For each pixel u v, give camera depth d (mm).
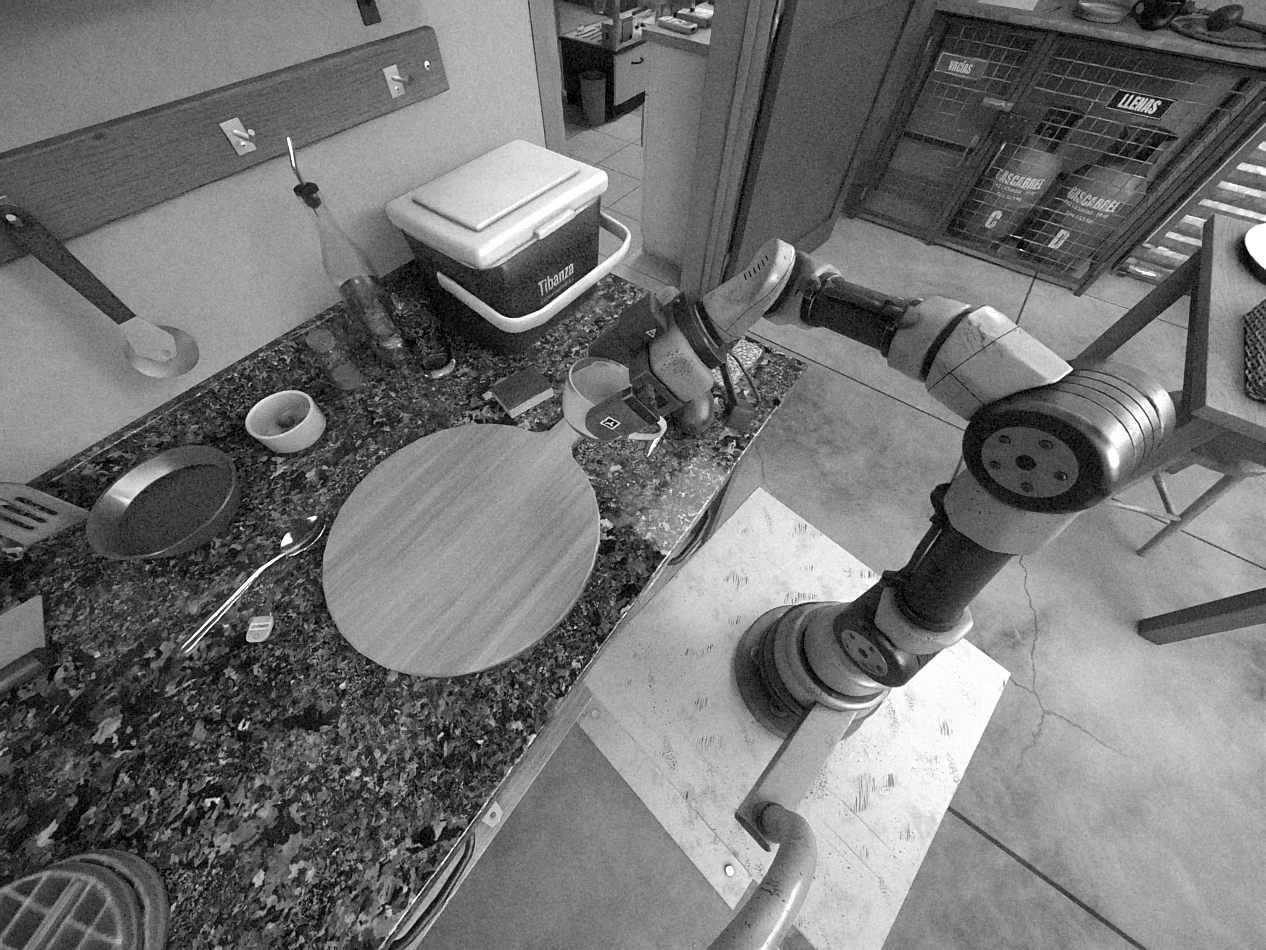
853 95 1813
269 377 684
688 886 1062
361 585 540
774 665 550
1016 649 1357
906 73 2437
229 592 550
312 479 638
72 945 358
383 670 504
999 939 1018
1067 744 1225
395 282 770
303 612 538
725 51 1452
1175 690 1300
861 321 287
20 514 515
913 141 2609
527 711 483
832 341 2090
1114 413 204
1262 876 1080
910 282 2340
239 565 569
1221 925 1033
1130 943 1017
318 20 543
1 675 475
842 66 1638
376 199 699
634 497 627
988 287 2323
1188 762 1204
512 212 635
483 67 728
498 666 507
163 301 560
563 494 611
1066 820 1135
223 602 535
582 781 1170
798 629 530
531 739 470
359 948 385
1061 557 1519
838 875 539
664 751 606
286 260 644
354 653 513
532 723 477
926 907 1045
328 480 638
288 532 584
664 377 362
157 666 504
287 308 676
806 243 2341
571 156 3073
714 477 646
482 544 570
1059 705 1276
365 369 756
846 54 1611
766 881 306
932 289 2309
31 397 510
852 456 1737
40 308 483
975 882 1070
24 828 426
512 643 506
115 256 507
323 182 632
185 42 470
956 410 251
